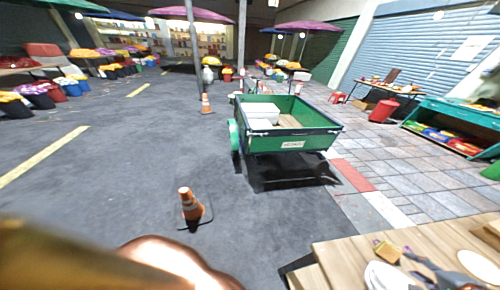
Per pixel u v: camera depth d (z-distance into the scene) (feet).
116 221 3.921
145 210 4.215
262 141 4.304
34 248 0.238
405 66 11.323
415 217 4.574
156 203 4.412
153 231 3.777
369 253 1.697
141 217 4.047
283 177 5.603
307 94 15.642
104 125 7.897
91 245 0.363
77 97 10.914
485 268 1.621
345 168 6.245
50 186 4.664
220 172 5.612
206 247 3.562
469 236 1.932
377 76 12.096
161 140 7.090
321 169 6.103
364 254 1.685
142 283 0.519
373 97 13.811
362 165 6.497
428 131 8.602
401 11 11.073
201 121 8.982
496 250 1.797
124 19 23.778
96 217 3.973
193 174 5.446
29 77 13.102
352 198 5.004
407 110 11.380
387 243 1.632
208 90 14.534
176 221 3.963
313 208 4.603
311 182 5.483
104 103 10.314
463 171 6.605
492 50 7.667
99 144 6.546
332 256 1.650
